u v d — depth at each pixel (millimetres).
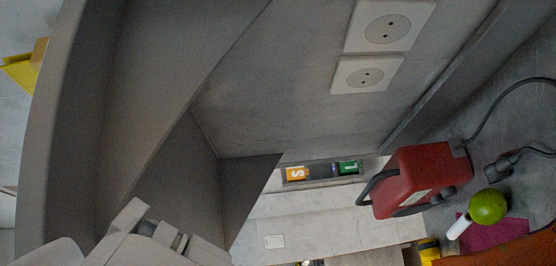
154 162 262
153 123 177
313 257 1588
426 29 357
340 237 1657
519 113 407
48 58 128
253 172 646
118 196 155
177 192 323
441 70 457
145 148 170
